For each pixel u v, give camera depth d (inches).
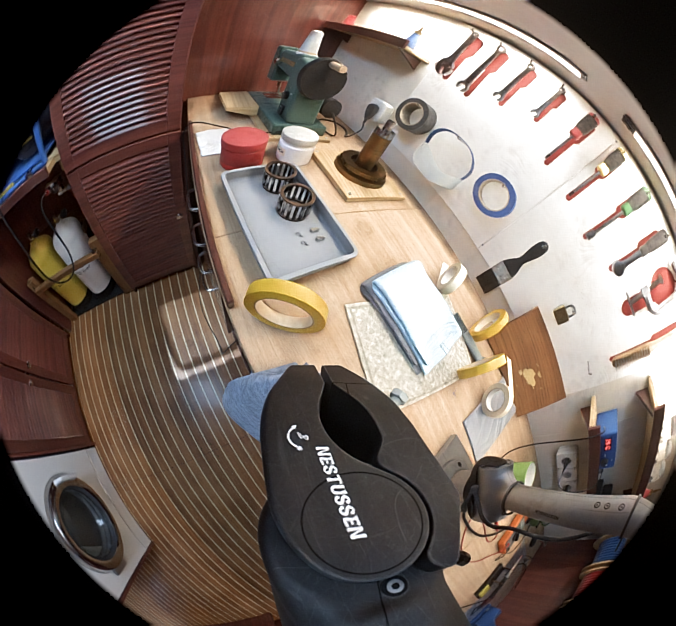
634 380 7.89
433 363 16.24
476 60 9.30
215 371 39.50
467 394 17.44
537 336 17.41
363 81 21.33
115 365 29.26
